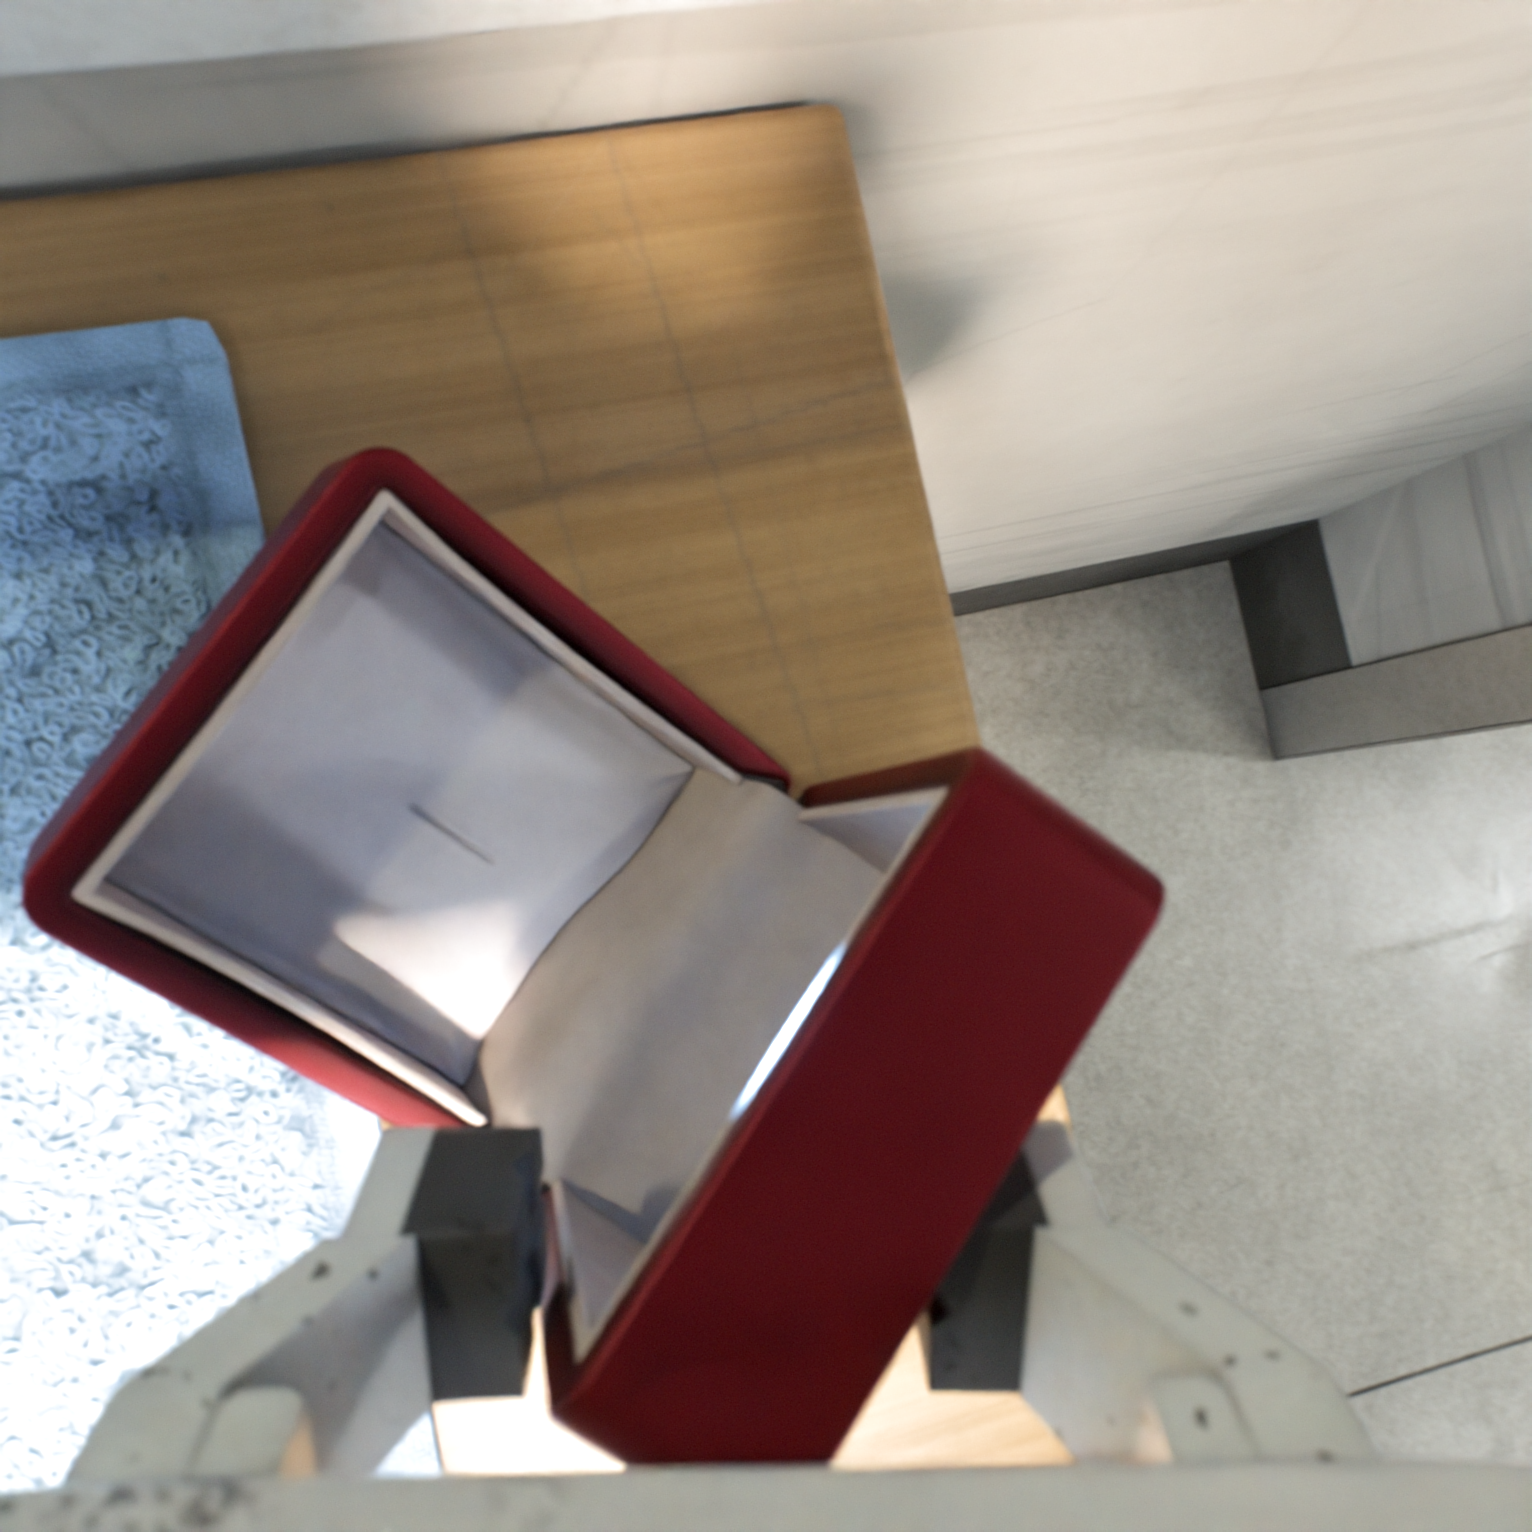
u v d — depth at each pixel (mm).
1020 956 110
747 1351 104
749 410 203
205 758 161
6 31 132
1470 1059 993
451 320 196
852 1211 106
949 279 305
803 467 204
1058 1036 111
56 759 179
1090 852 113
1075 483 574
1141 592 972
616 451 199
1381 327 434
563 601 162
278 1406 92
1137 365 413
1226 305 373
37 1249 175
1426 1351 971
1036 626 956
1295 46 234
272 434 190
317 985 171
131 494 183
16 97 173
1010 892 110
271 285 192
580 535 197
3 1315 173
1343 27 232
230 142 191
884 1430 197
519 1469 187
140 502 183
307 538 148
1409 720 828
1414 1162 980
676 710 170
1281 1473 79
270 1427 90
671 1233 105
